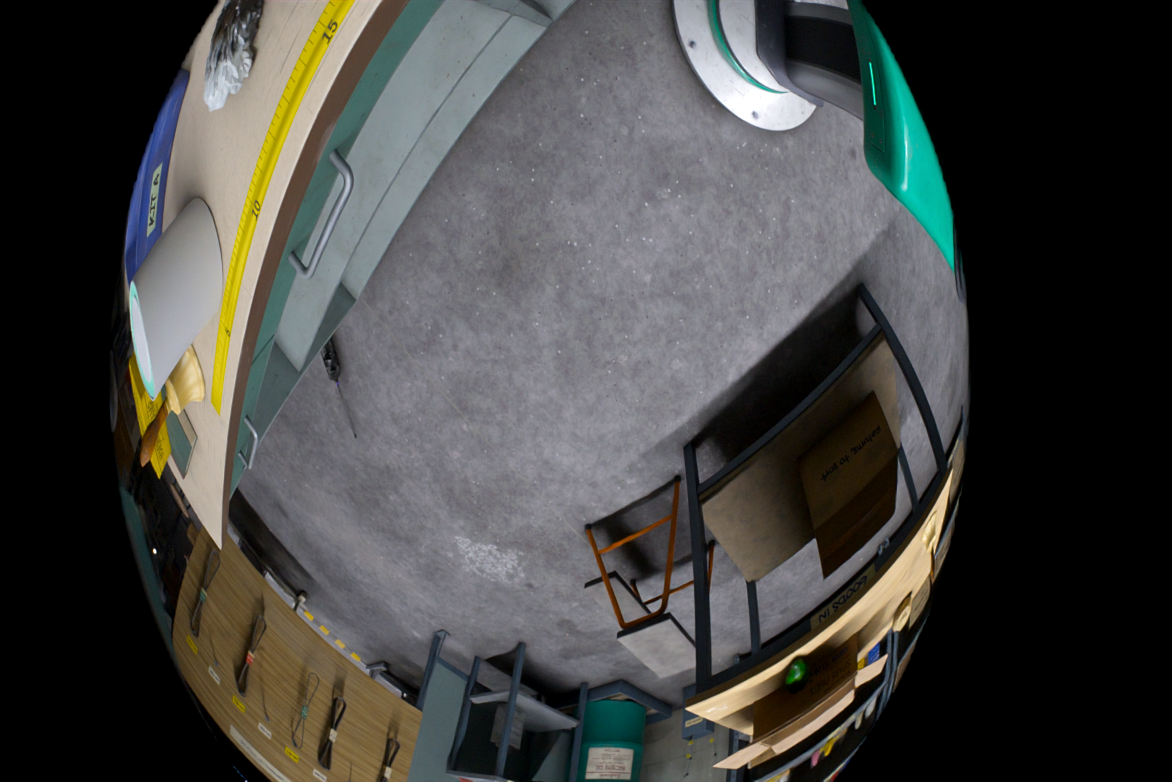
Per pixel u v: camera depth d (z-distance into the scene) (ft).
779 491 3.794
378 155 2.262
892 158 0.546
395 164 2.280
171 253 0.618
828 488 3.022
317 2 0.526
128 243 0.665
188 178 0.734
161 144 0.531
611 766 6.789
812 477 3.263
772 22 2.018
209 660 3.370
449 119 3.146
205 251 0.766
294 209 0.862
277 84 0.618
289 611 5.593
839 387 3.112
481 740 7.244
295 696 4.746
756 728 2.307
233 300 0.914
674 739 8.011
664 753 7.904
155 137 0.421
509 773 7.156
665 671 4.316
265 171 0.721
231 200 0.765
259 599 5.162
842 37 1.137
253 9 0.450
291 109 0.649
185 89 0.538
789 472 3.661
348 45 0.584
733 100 2.751
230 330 0.971
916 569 1.634
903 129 0.446
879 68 0.437
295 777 3.511
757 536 4.144
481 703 7.421
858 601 1.776
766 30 2.080
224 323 0.964
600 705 8.018
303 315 2.917
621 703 7.964
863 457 2.789
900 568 1.608
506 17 1.800
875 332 2.832
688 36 2.584
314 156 0.782
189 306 0.725
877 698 3.058
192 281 0.722
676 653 4.057
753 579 4.526
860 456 2.831
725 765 2.451
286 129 0.671
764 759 4.646
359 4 0.540
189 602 3.582
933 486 1.436
